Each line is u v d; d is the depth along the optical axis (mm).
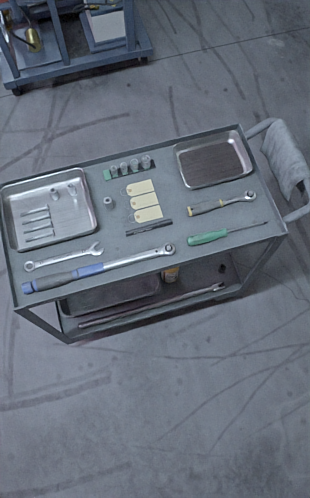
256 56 2357
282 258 1933
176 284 1689
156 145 1215
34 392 1738
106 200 1138
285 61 2343
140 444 1666
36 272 1105
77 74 2322
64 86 2293
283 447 1655
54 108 2241
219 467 1633
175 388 1740
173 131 2181
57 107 2244
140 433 1680
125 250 1124
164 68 2330
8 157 2137
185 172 1201
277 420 1691
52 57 2080
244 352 1788
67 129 2193
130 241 1133
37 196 1179
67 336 1621
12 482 1619
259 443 1662
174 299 1649
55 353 1794
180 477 1622
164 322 1836
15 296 1081
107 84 2294
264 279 1899
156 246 1127
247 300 1867
